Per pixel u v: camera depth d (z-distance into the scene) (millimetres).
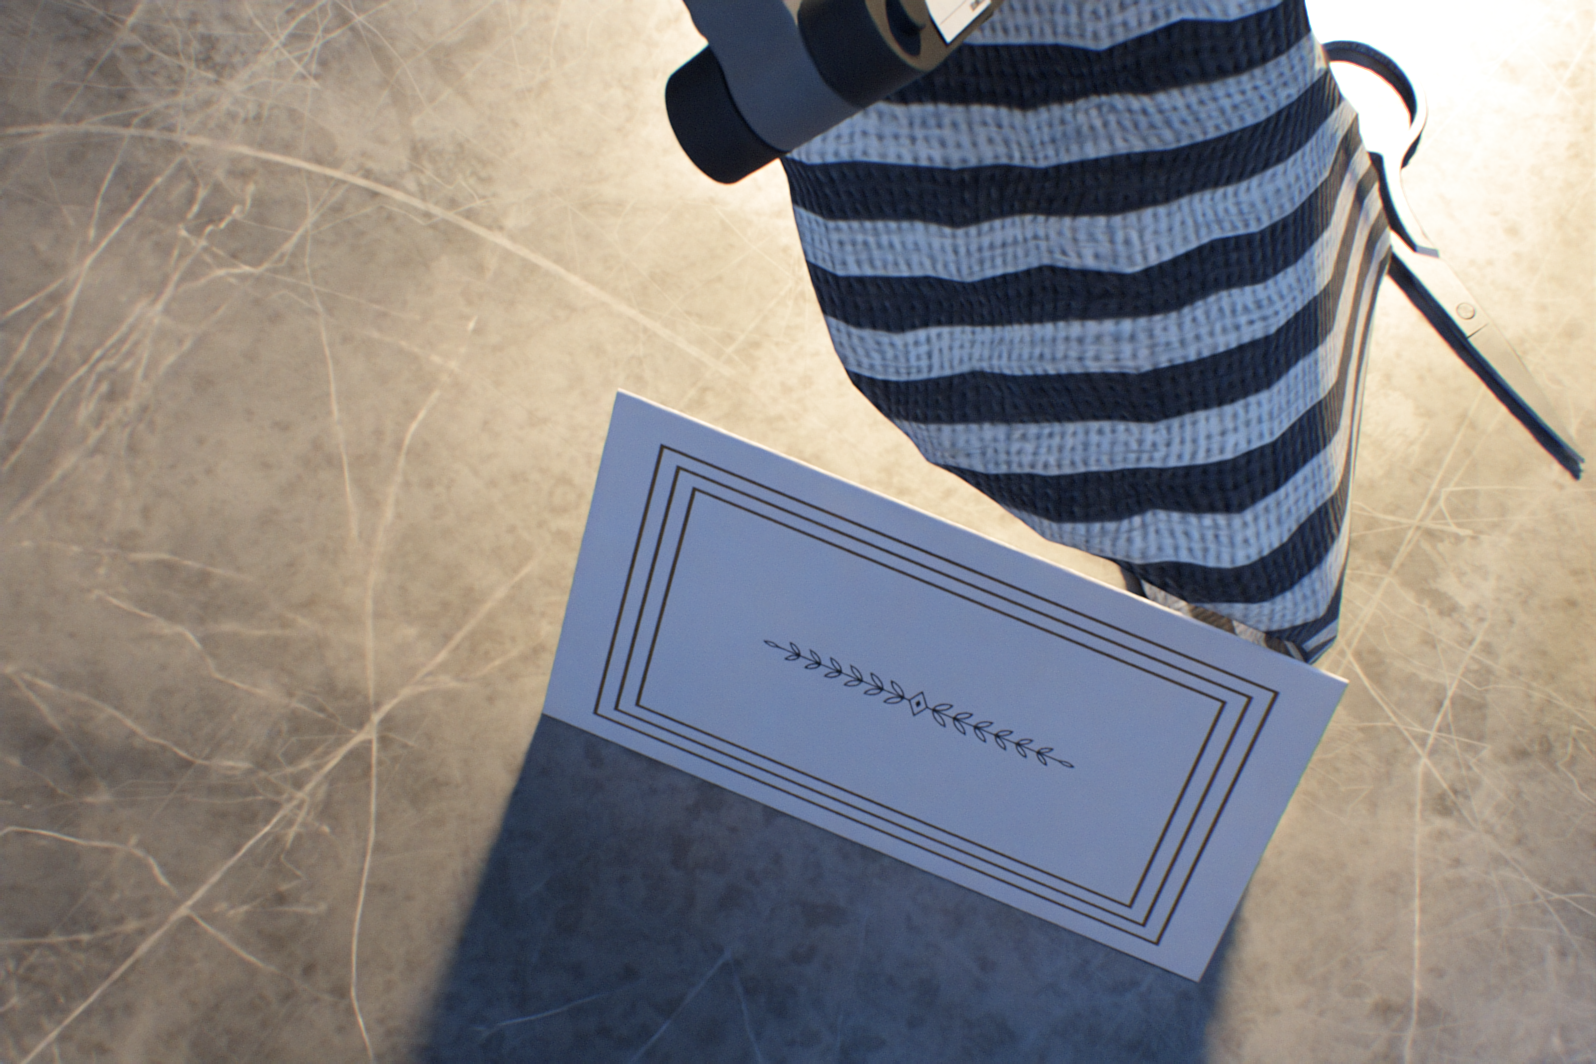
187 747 511
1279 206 403
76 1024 486
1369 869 525
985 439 436
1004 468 438
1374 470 564
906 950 508
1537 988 518
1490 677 546
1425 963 518
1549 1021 515
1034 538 549
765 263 571
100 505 531
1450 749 538
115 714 512
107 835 502
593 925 504
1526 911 524
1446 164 601
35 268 553
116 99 572
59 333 547
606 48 591
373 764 513
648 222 573
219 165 568
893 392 433
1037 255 409
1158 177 395
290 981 493
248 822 506
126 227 559
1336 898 522
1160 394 421
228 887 500
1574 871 529
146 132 570
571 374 555
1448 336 581
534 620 530
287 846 504
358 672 521
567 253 567
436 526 536
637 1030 496
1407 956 518
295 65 581
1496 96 611
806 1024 500
